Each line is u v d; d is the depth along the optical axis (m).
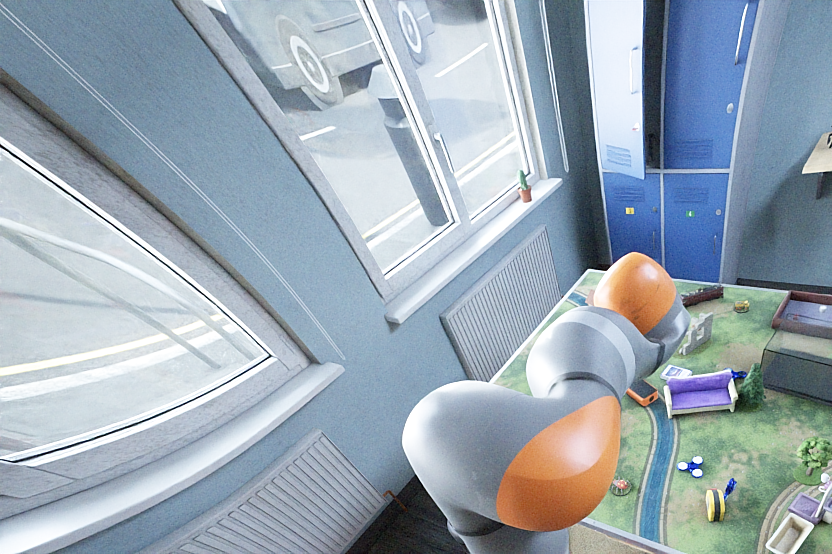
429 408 0.427
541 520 0.418
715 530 1.113
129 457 1.525
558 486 0.397
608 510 1.195
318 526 1.980
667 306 0.674
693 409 1.346
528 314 2.931
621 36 2.169
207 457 1.568
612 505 1.203
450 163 2.133
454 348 2.475
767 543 1.034
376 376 2.091
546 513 0.411
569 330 0.531
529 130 2.642
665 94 2.285
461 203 2.303
